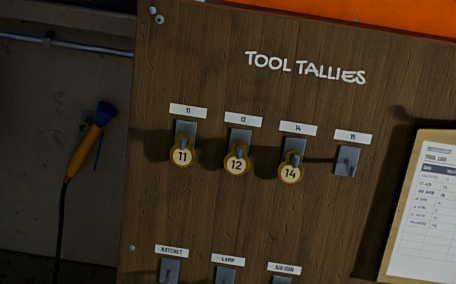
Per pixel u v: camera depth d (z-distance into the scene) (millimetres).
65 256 2094
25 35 1761
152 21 925
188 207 1045
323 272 1081
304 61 936
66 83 1852
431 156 970
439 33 928
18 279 2142
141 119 987
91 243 2068
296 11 927
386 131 973
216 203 1039
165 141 1000
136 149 1008
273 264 1079
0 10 1738
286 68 942
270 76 948
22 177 1984
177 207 1046
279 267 1081
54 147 1936
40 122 1906
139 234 1070
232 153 987
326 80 946
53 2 1741
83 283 2134
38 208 2026
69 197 2004
